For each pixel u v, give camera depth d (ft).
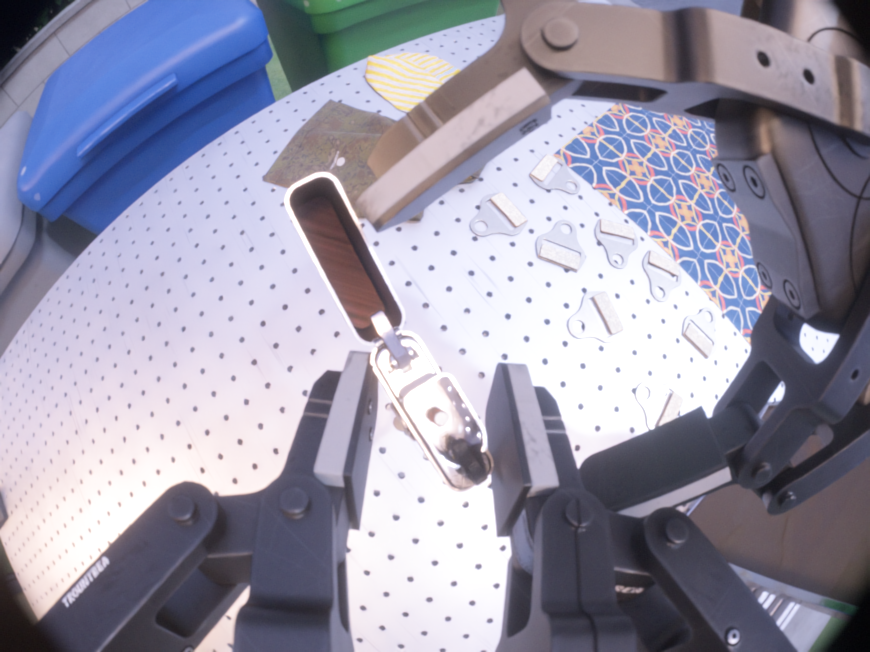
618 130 1.307
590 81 0.187
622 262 1.126
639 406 0.993
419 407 0.266
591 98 0.195
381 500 0.902
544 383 1.006
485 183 1.188
